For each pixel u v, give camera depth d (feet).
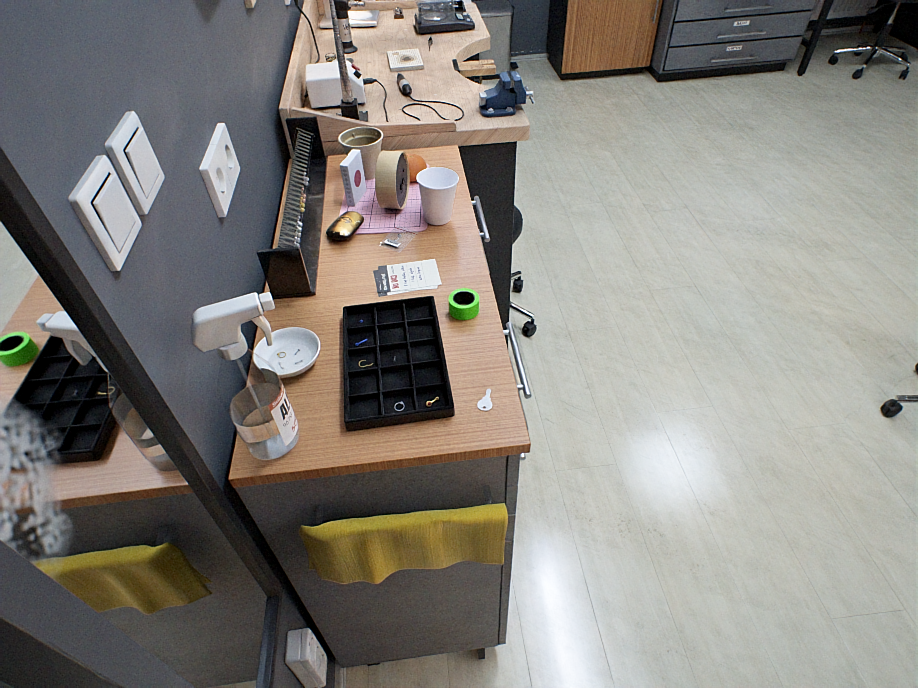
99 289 1.744
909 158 9.816
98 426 1.596
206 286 2.612
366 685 4.494
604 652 4.601
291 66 4.788
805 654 4.554
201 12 2.969
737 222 8.696
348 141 4.074
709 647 4.605
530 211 9.107
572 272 7.993
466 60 6.183
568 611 4.827
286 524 2.754
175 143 2.441
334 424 2.600
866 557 5.075
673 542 5.217
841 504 5.430
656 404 6.324
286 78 4.608
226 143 3.018
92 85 1.837
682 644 4.629
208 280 2.645
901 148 10.063
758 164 9.873
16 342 1.316
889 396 6.301
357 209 3.840
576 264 8.116
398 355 2.868
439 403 2.643
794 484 5.590
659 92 12.091
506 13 11.946
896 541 5.168
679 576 5.003
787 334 7.010
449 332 2.995
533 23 13.107
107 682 0.732
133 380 1.764
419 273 3.342
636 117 11.311
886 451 5.818
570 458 5.873
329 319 3.097
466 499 2.785
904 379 6.461
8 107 1.438
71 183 1.663
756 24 11.679
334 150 4.479
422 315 3.070
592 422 6.181
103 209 1.737
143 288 2.019
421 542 2.673
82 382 1.545
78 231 1.670
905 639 4.612
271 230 3.912
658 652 4.590
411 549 2.735
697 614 4.781
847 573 4.983
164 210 2.259
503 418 2.591
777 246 8.245
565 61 12.278
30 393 1.344
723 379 6.544
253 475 2.427
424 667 4.567
